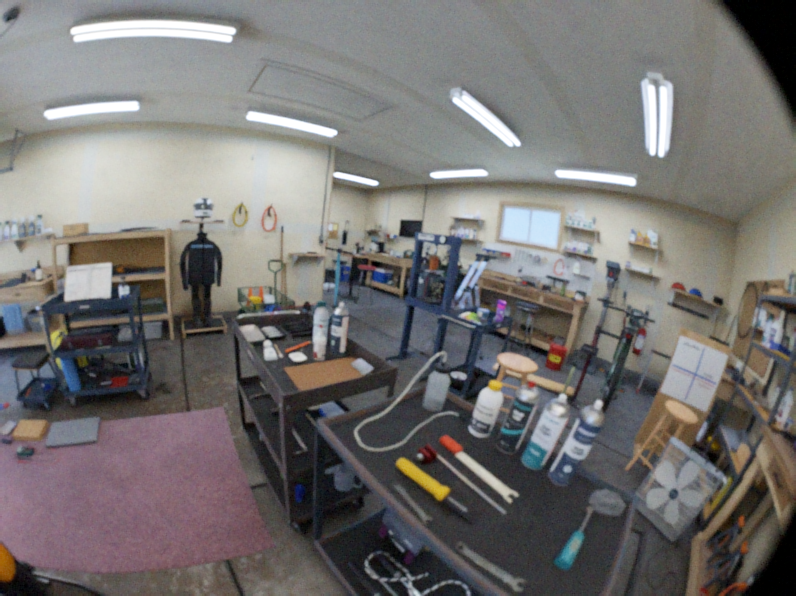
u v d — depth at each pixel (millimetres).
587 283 3362
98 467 1005
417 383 2623
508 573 290
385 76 1772
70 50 563
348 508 1223
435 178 5259
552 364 3084
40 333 1827
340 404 1381
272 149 3407
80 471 910
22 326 1527
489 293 4965
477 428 681
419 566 796
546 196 3751
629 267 2690
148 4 570
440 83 1743
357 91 2075
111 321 2381
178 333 3094
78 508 696
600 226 3062
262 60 1514
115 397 1660
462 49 1215
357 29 1173
